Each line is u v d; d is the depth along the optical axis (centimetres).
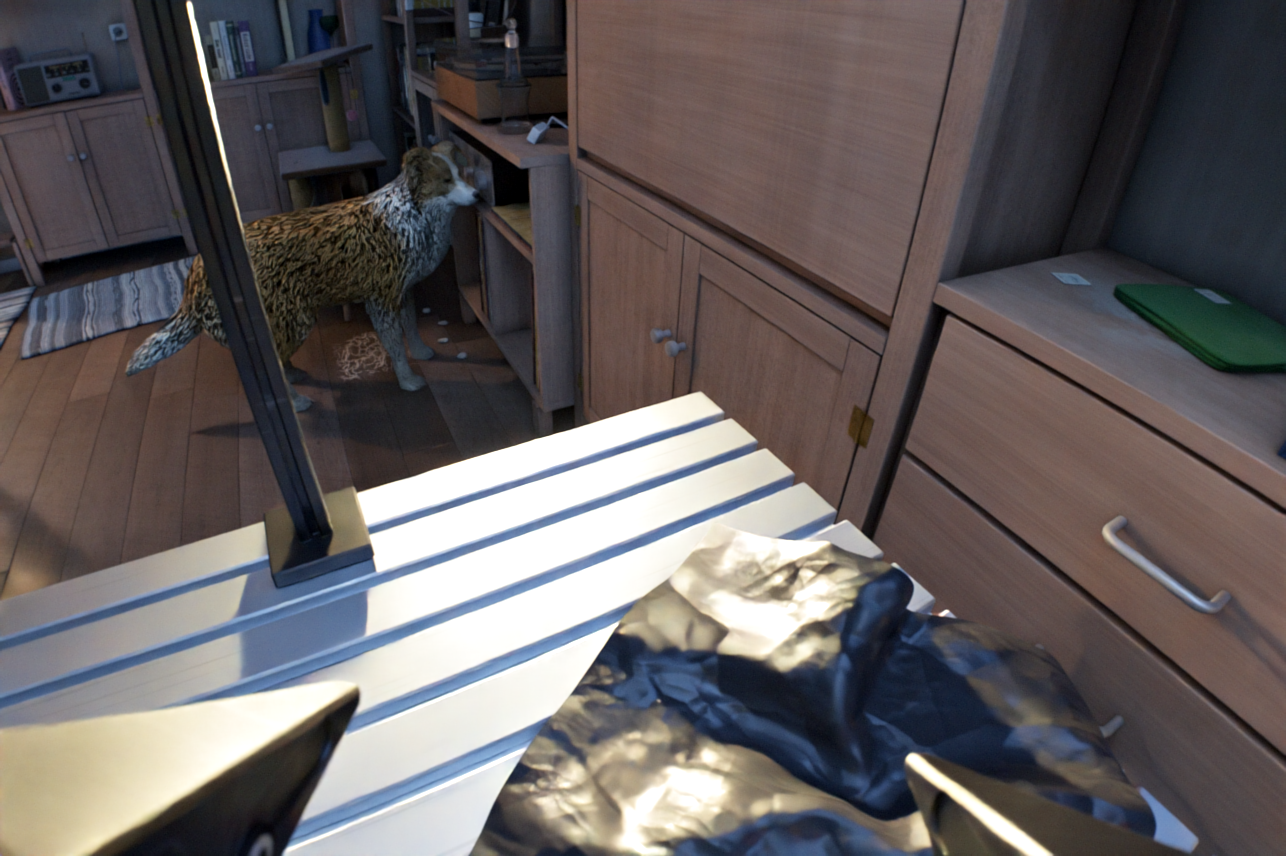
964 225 55.5
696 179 89.0
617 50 98.9
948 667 32.4
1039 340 49.9
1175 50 58.1
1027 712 29.8
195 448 157.2
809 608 32.7
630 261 114.5
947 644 33.6
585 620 35.3
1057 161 63.9
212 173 25.7
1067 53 56.1
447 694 32.5
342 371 189.3
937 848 7.9
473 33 183.4
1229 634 40.3
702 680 31.8
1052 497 52.1
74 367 188.3
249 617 34.4
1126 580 47.2
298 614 34.6
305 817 25.7
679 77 86.1
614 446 48.1
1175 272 64.7
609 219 117.9
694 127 86.1
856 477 74.5
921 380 65.1
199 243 26.8
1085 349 48.2
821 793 26.4
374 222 154.6
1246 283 58.3
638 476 45.4
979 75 48.2
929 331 61.3
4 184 216.2
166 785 5.1
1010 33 46.1
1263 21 50.1
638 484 44.8
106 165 232.8
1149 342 49.9
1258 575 37.9
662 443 48.5
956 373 58.5
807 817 23.3
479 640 33.9
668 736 29.5
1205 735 42.8
